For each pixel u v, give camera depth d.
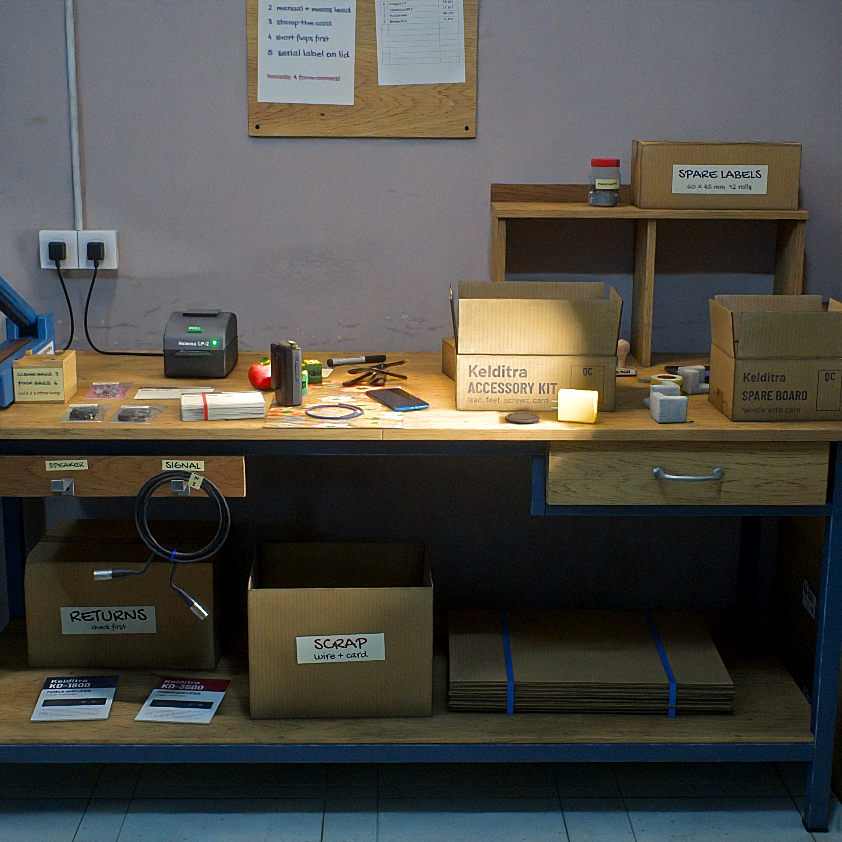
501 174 3.451
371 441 2.818
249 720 3.039
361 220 3.469
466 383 2.906
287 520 3.633
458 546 3.657
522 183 3.456
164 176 3.436
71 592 3.254
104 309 3.505
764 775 3.270
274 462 3.598
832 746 2.982
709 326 3.543
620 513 2.861
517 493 3.628
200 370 3.190
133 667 3.293
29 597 3.259
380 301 3.513
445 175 3.449
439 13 3.354
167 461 2.800
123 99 3.395
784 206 3.286
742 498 2.837
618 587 3.689
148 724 3.016
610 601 3.697
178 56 3.375
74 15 3.350
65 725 3.008
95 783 3.210
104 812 3.085
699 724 3.035
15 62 3.371
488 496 3.629
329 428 2.769
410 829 3.026
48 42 3.362
